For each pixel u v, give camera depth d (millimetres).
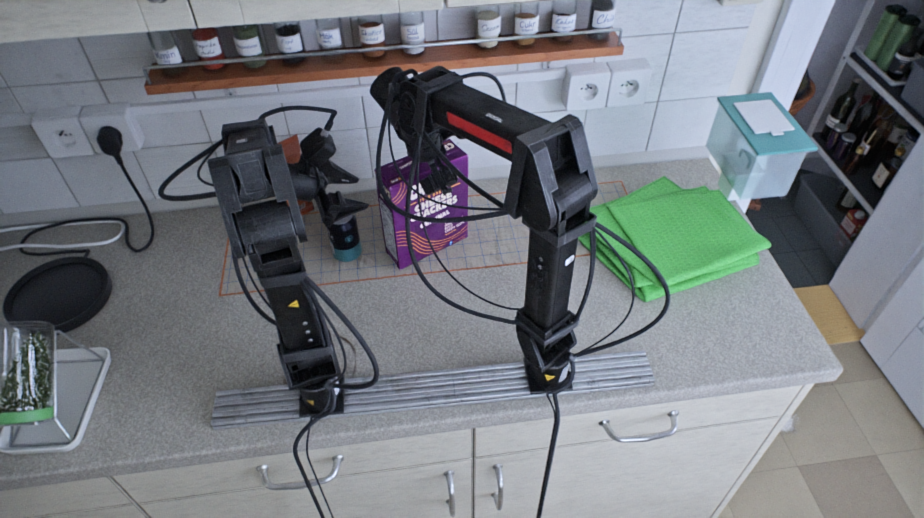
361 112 1275
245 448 1007
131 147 1215
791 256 2494
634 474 1341
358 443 1044
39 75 1130
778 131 1108
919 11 2257
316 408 1009
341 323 1166
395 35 1167
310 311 875
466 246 1292
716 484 1446
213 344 1138
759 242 1227
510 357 1112
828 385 2104
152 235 1307
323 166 1107
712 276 1214
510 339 1138
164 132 1246
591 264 870
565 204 768
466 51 1153
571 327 965
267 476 1086
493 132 791
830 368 1090
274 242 750
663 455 1291
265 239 744
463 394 1044
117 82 1159
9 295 1193
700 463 1346
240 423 1023
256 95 1208
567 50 1152
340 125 1290
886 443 1965
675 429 1135
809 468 1914
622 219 1267
